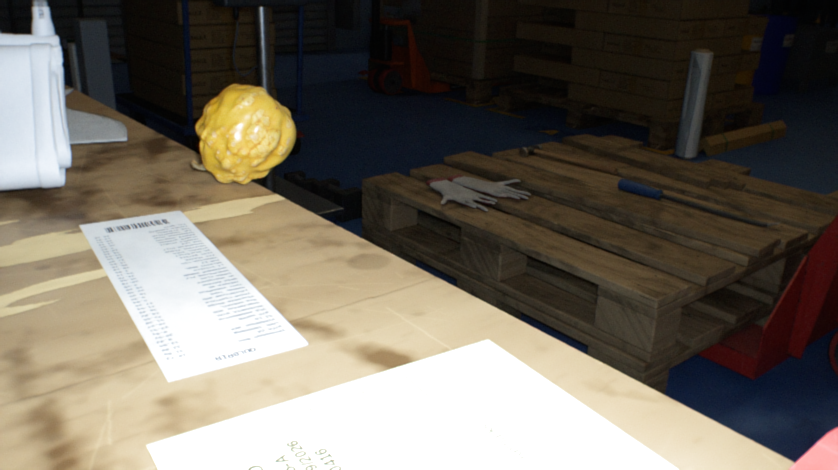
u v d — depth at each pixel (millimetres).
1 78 479
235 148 496
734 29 3986
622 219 1918
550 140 3925
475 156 2353
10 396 279
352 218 2669
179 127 3097
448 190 2018
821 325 1857
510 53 4933
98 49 1727
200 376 296
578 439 264
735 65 4103
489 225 1824
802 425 1571
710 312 1767
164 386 289
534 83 4763
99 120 703
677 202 2020
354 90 5129
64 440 256
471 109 4637
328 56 6702
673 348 1559
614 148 2511
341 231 454
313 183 2721
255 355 312
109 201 492
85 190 512
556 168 2333
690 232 1784
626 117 3924
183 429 264
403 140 3821
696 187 2187
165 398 281
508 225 1828
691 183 2209
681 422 277
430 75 5081
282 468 244
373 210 2150
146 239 430
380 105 4663
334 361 310
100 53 1732
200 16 3125
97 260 401
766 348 1670
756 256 1680
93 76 1737
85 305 351
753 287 1878
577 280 1884
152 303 354
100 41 1724
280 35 6741
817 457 188
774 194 2146
